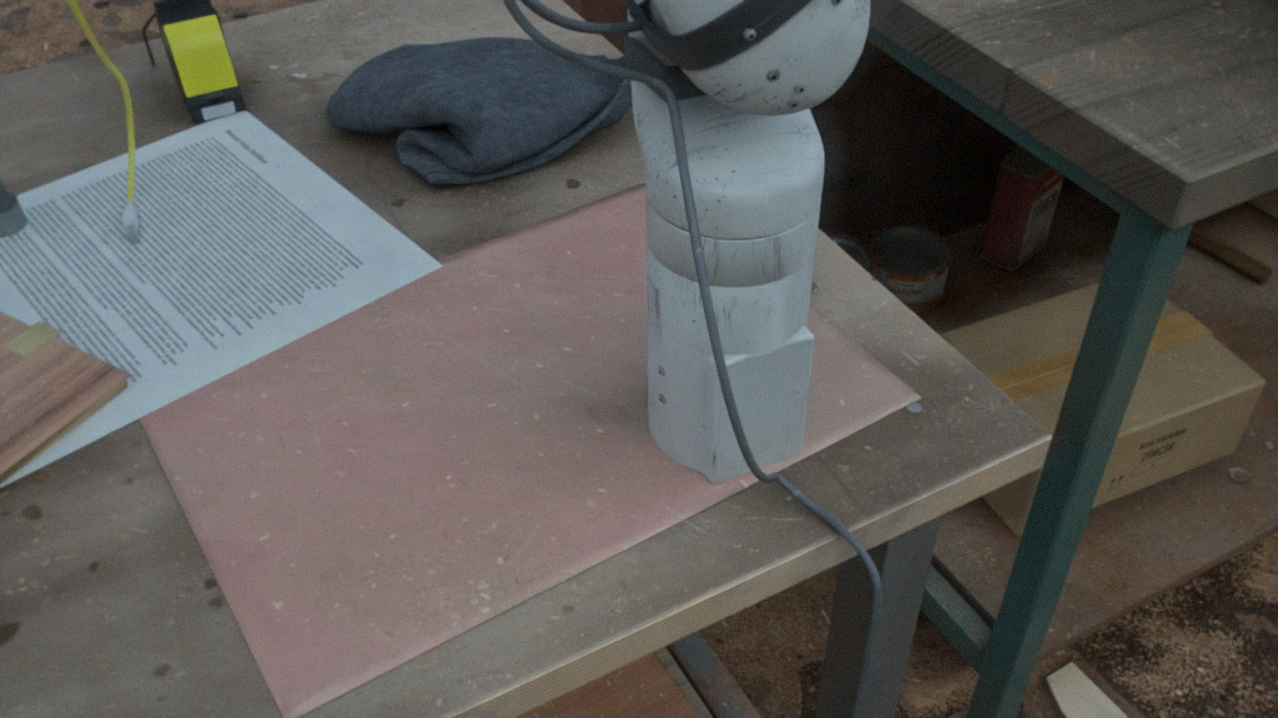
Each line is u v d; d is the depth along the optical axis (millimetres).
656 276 653
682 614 657
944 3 1042
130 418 762
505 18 1159
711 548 682
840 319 827
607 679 1241
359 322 829
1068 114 921
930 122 1850
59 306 845
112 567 677
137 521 701
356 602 657
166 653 635
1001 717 1380
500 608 653
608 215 919
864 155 1822
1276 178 897
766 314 644
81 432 754
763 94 539
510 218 918
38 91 1066
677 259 628
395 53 1034
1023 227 1796
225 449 742
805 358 680
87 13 2933
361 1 1189
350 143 999
